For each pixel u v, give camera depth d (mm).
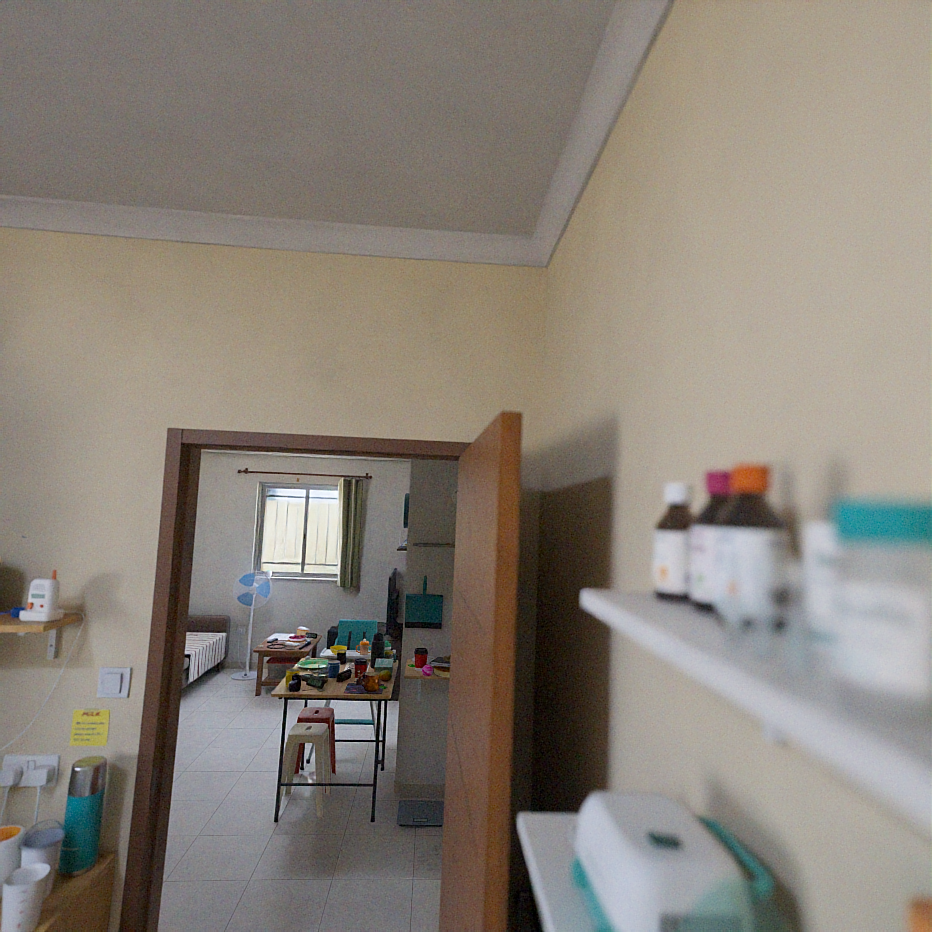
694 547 553
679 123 907
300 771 4212
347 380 1897
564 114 1327
